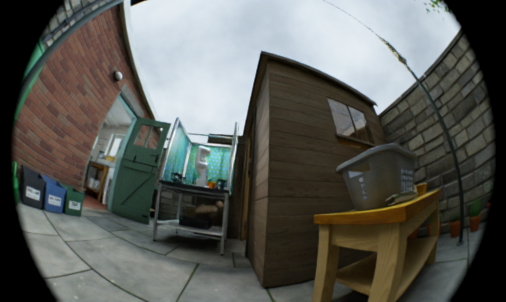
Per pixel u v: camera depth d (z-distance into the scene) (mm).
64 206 386
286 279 642
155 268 580
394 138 1241
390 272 145
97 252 353
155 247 943
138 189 1808
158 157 2106
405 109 1015
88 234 449
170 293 389
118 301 147
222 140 2580
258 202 1072
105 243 521
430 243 204
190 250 1164
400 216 175
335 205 882
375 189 352
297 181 901
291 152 974
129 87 1649
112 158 2304
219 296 482
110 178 1969
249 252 1154
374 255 464
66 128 541
